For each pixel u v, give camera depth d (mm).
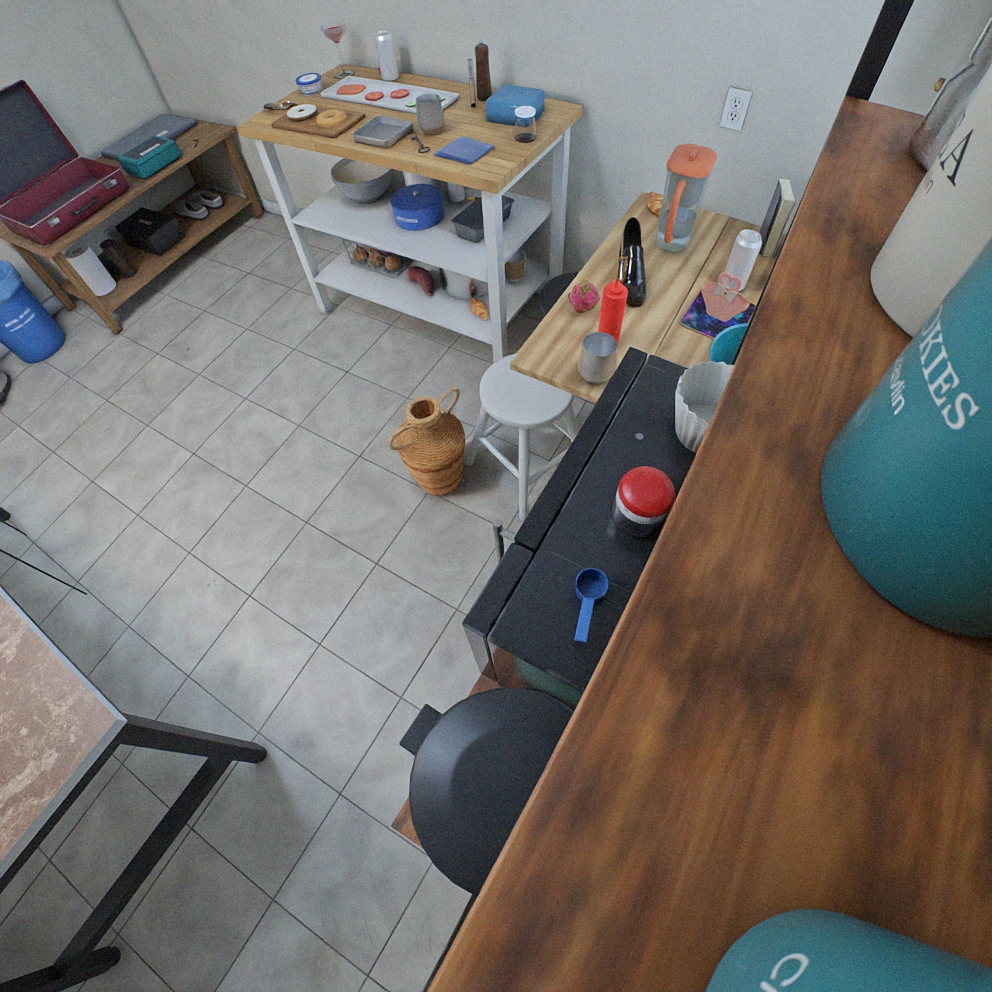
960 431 133
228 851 1403
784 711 168
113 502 2025
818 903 140
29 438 2225
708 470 217
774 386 238
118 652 1711
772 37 1290
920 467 149
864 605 184
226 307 2591
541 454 2044
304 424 2173
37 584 1852
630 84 1571
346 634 1724
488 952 139
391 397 2221
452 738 450
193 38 2249
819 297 268
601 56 1545
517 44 1637
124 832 1429
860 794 154
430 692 1622
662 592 192
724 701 171
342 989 1233
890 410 161
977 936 132
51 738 896
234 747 1349
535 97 1581
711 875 146
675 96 1534
